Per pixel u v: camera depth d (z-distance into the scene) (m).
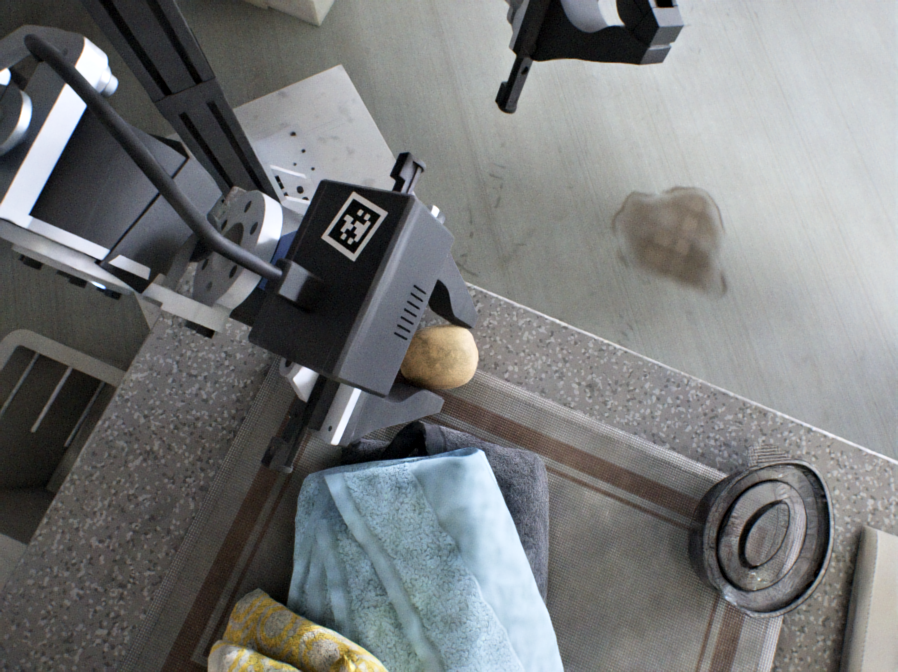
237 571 0.328
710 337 1.338
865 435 1.302
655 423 0.363
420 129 1.428
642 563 0.341
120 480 0.339
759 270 1.385
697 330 1.340
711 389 0.371
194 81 0.525
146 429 0.346
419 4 1.516
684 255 1.383
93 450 0.342
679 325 1.341
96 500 0.335
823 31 1.564
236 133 0.602
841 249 1.410
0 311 1.266
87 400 1.173
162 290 0.211
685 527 0.347
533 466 0.324
